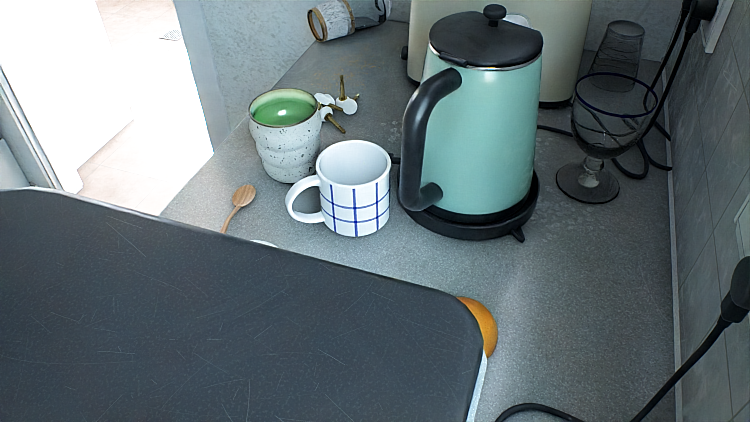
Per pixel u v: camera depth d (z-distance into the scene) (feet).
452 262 2.082
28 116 5.877
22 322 0.609
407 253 2.118
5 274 0.661
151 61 9.217
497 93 1.803
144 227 0.714
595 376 1.731
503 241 2.155
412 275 2.040
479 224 2.157
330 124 2.734
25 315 0.616
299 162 2.287
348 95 2.921
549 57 2.594
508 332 1.856
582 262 2.071
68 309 0.621
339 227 2.143
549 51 2.574
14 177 6.312
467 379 0.554
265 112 2.377
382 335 0.588
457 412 0.528
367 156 2.214
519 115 1.885
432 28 1.910
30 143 6.055
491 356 1.792
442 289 1.992
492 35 1.828
